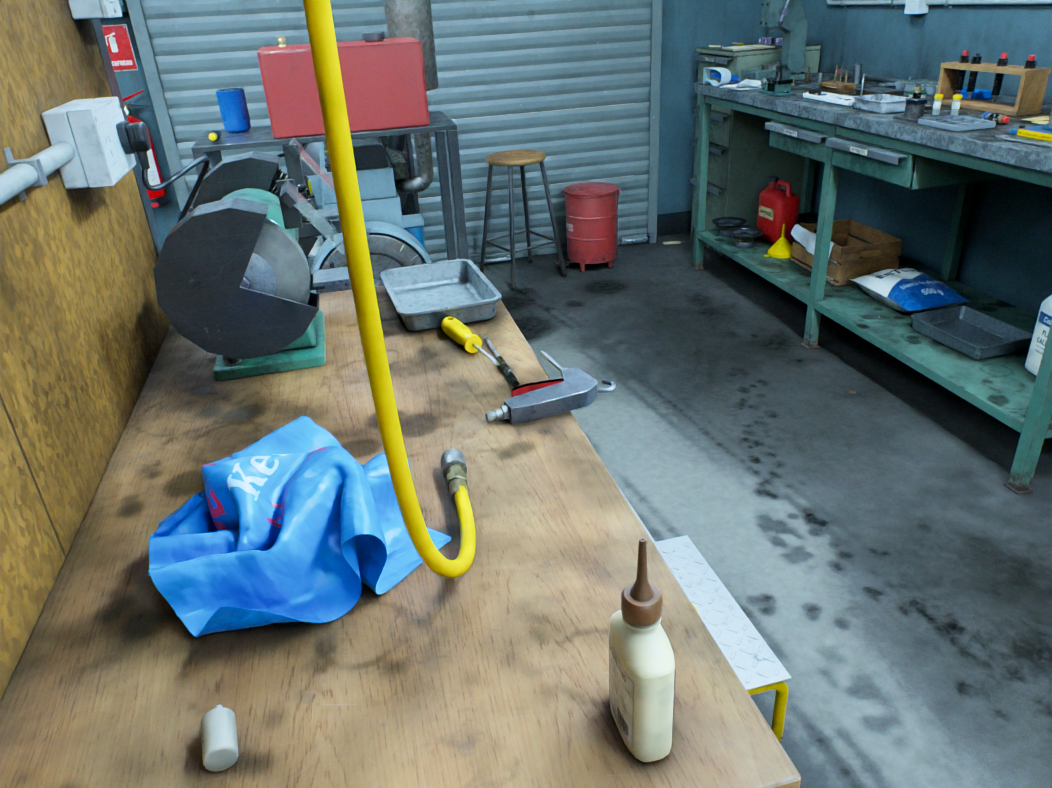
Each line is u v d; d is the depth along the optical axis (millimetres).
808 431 2534
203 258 840
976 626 1752
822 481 2280
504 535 683
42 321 721
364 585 635
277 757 494
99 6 956
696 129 4225
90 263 876
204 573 586
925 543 2012
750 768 470
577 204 3916
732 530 2098
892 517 2114
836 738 1514
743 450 2452
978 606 1806
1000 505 2138
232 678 554
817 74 3709
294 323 894
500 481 759
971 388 2324
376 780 476
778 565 1964
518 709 517
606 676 538
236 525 649
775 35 4157
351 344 1083
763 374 2916
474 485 756
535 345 3264
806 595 1865
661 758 477
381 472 670
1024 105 2403
